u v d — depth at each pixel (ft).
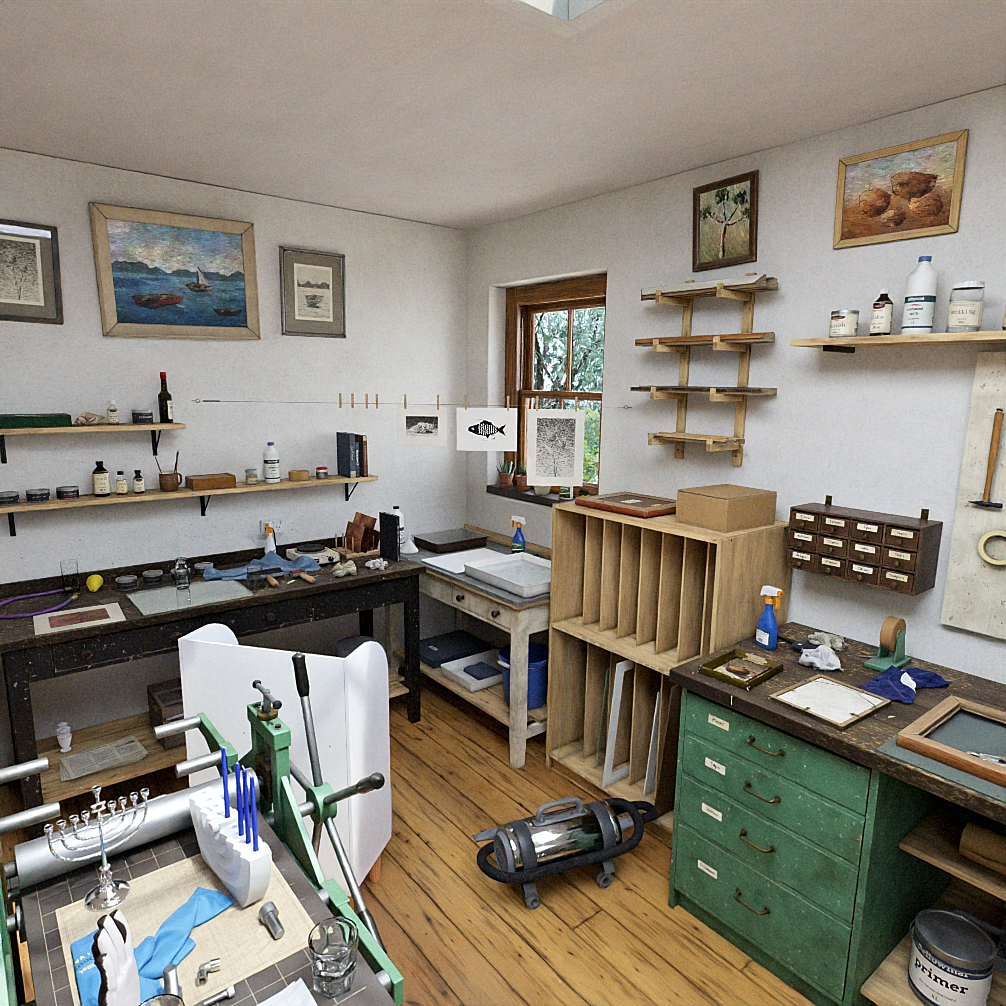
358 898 5.179
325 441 12.611
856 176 7.889
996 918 7.327
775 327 8.922
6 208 9.257
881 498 8.112
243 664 7.300
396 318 13.133
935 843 6.513
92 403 10.222
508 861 7.860
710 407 9.810
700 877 7.622
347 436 12.285
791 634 8.609
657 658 9.128
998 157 6.894
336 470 12.833
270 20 5.787
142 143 8.921
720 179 9.316
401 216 12.730
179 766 5.883
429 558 12.525
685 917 7.881
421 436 11.106
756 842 7.002
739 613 8.381
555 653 10.550
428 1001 6.771
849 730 6.236
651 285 10.400
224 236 10.899
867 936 6.380
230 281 11.074
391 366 13.223
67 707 10.629
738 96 7.185
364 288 12.636
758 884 7.036
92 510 10.436
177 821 4.757
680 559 9.266
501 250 13.045
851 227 8.018
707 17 5.644
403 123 8.077
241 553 11.831
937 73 6.586
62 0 5.527
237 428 11.592
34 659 8.475
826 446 8.561
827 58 6.318
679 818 7.771
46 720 10.478
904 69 6.511
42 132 8.563
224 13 5.686
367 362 12.897
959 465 7.443
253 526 12.015
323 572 11.291
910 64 6.409
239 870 4.161
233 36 6.070
